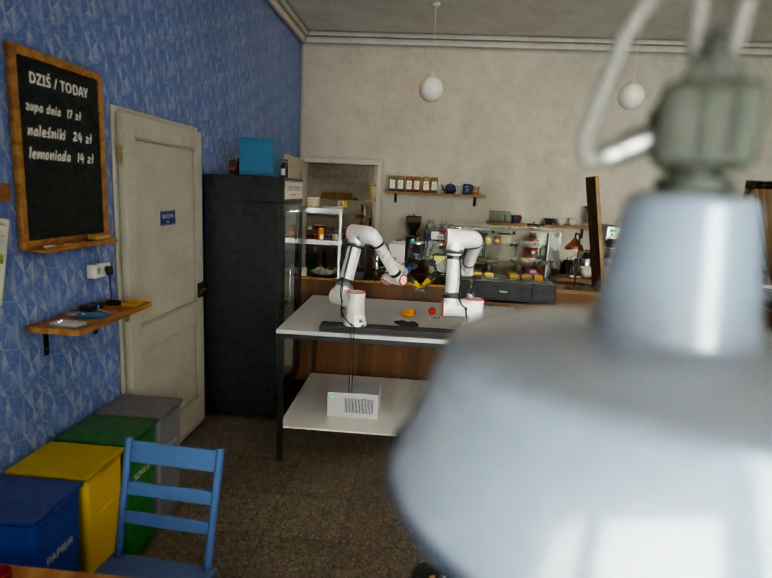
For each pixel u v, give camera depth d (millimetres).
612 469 205
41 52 2276
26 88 2185
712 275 262
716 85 265
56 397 2504
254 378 4149
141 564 1905
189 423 3863
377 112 6628
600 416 214
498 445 237
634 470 201
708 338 263
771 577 182
